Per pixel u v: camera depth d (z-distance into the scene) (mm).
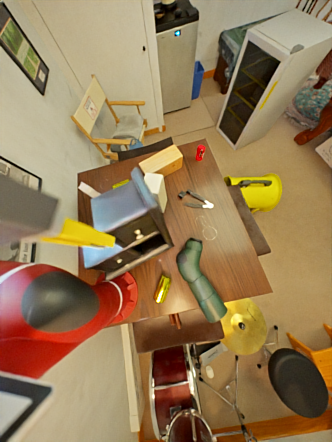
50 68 996
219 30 1707
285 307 1141
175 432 628
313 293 1147
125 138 1311
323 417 908
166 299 505
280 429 900
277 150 1605
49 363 216
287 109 1760
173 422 668
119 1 904
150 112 1638
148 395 1075
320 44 878
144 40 1089
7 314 194
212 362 1090
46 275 239
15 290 209
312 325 1085
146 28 1034
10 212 88
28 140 666
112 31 1012
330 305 1110
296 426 896
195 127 1860
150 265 549
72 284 253
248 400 1000
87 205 674
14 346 187
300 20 954
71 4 876
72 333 244
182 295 502
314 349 1041
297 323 1100
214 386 1045
